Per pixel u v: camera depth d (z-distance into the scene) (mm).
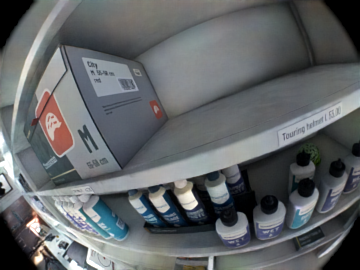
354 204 129
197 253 197
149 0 128
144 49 297
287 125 79
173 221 253
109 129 150
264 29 232
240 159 97
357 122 130
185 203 217
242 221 157
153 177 119
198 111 284
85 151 151
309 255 266
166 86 343
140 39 237
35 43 83
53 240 988
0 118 233
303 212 121
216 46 280
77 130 140
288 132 80
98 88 149
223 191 196
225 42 271
